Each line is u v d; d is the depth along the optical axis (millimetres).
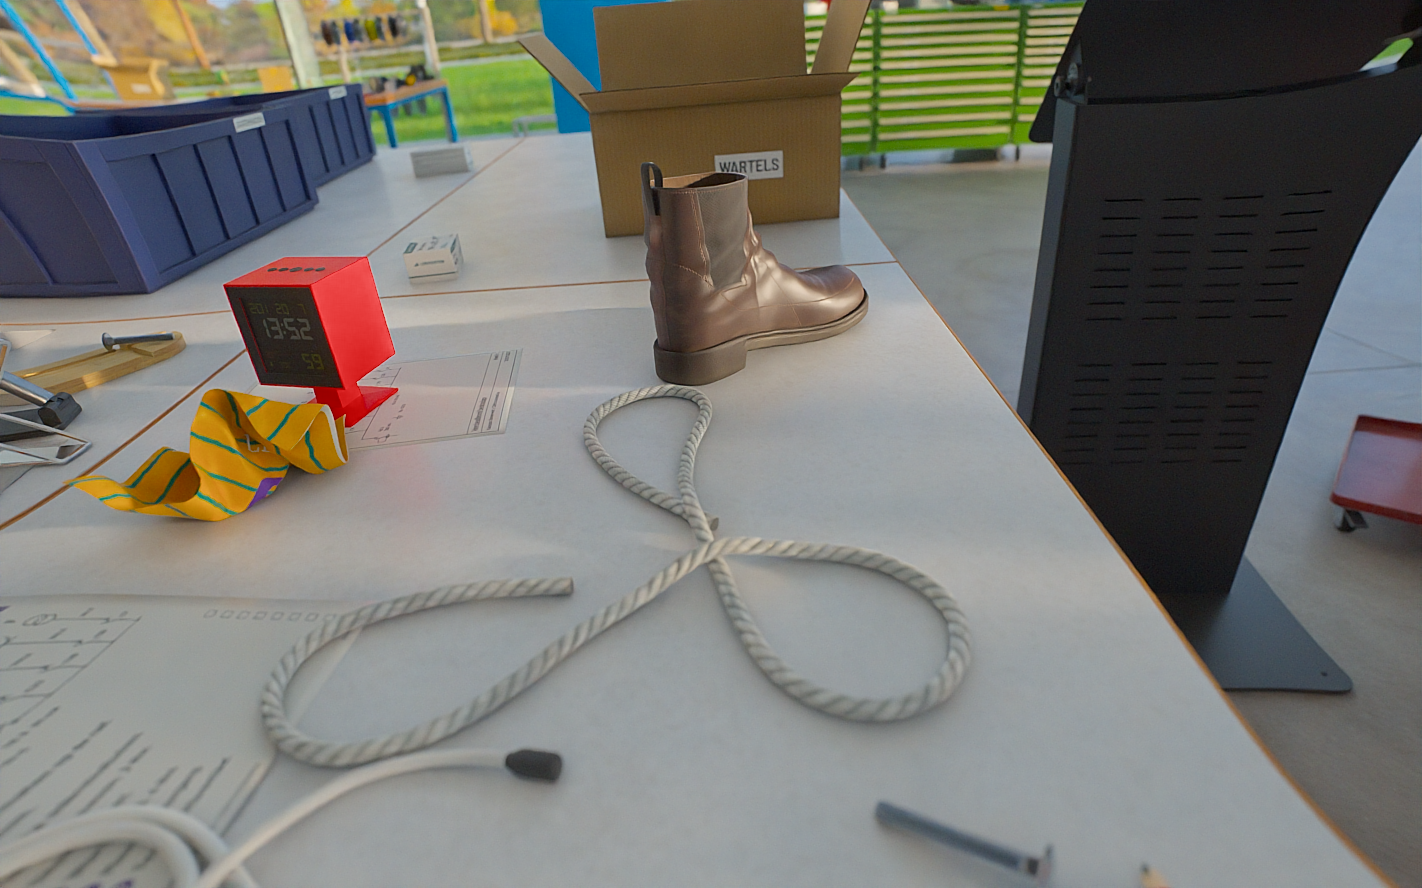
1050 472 581
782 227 1265
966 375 736
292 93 2194
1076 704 393
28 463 703
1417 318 2842
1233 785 344
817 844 338
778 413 695
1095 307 1349
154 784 385
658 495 571
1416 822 1216
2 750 418
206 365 903
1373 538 1778
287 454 622
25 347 1003
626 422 700
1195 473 1496
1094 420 1458
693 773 374
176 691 442
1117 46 1211
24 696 449
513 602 493
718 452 641
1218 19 1161
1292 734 1334
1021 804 346
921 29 5357
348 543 563
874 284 986
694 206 675
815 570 500
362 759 385
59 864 356
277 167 1550
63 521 617
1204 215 1252
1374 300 3031
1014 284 3463
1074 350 1392
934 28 5353
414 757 384
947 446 624
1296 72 1275
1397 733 1339
